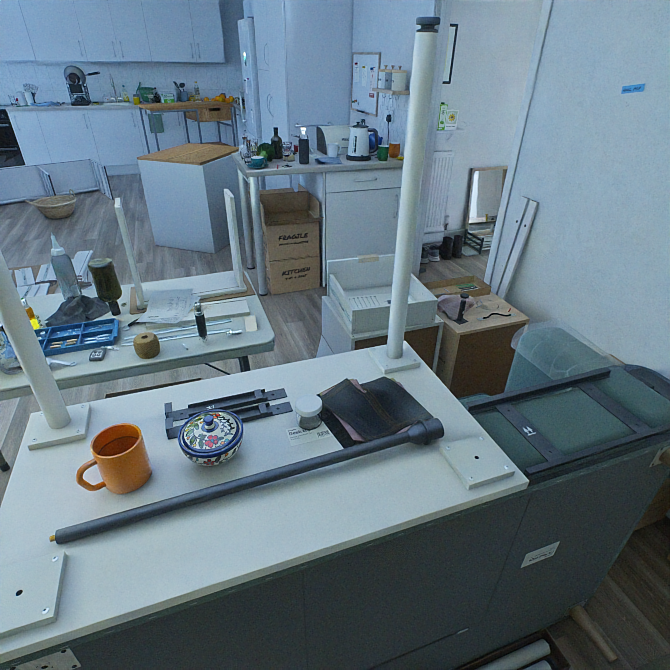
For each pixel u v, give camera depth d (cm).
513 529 94.4
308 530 72.4
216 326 152.9
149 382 243.3
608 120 172.6
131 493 78.0
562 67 188.0
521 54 366.9
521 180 221.0
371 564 81.5
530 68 202.2
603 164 177.8
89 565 67.0
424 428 86.5
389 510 75.8
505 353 215.7
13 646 57.8
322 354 222.1
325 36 368.1
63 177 544.7
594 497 100.1
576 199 192.6
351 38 375.4
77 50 575.9
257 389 100.4
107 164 629.8
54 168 534.9
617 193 174.3
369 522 73.8
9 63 583.2
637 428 96.3
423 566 89.0
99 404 97.5
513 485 80.6
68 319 153.6
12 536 70.8
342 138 328.3
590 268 191.8
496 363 217.3
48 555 66.8
